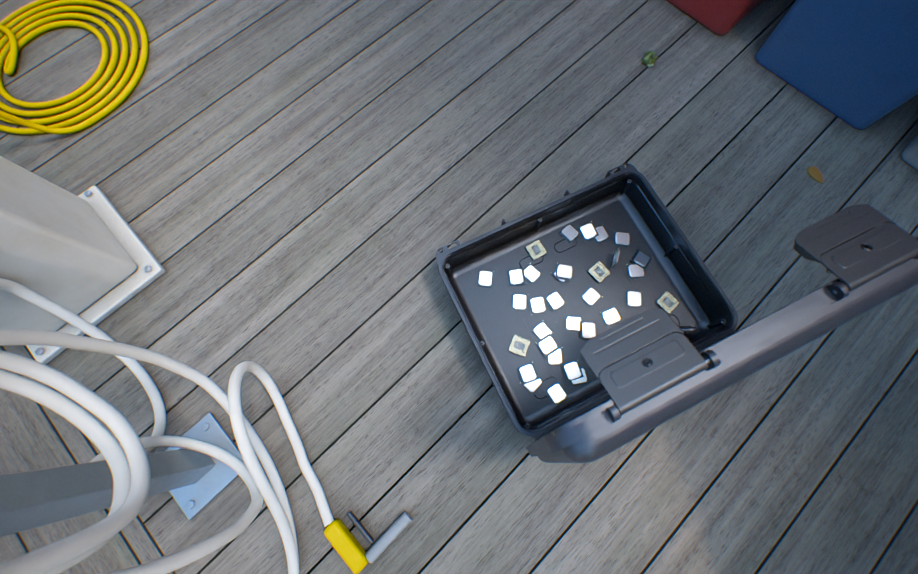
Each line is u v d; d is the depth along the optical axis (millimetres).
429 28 1163
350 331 922
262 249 979
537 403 872
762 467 836
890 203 998
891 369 888
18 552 807
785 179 1018
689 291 928
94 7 1196
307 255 974
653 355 406
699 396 412
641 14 1170
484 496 826
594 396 815
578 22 1164
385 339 916
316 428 865
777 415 864
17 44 1137
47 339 532
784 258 961
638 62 1123
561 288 942
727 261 960
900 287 442
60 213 829
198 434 855
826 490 824
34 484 514
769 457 841
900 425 857
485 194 1014
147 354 674
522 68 1121
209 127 1077
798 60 1040
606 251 966
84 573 796
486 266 958
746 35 1145
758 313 925
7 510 467
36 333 519
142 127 1079
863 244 436
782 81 1101
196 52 1147
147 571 466
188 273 964
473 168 1035
